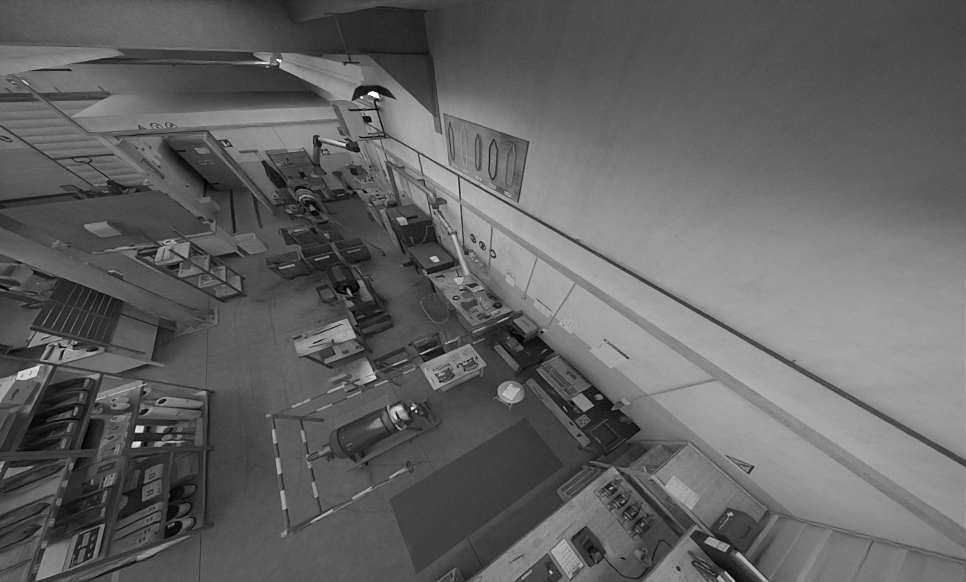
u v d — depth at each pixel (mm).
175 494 2504
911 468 1084
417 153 3444
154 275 5147
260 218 6914
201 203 6785
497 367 3885
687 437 2145
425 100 2485
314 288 5013
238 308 4582
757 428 1572
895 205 786
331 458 2388
